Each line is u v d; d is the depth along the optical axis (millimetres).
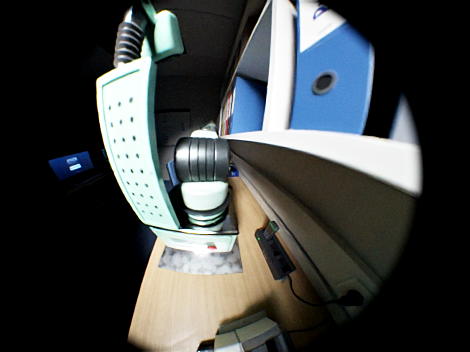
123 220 758
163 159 1690
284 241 336
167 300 98
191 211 180
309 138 58
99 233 416
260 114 374
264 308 104
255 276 205
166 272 175
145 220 140
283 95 95
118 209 869
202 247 206
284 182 408
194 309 97
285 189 400
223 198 203
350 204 119
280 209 373
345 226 119
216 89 1297
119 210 863
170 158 1727
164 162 1726
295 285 149
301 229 243
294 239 293
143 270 396
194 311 92
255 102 341
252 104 345
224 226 187
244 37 148
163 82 963
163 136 1466
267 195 487
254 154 732
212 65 835
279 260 245
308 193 270
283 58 63
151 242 685
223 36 359
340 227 133
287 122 118
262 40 94
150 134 75
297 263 224
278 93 93
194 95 1267
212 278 195
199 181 178
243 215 508
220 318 83
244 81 283
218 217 210
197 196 163
